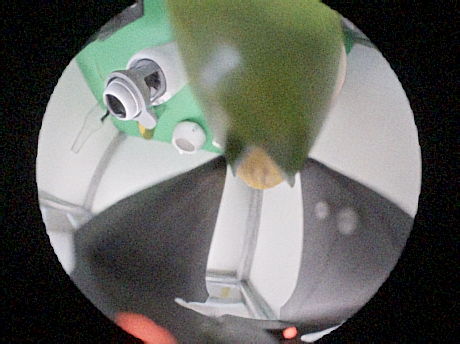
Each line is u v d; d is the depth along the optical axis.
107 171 0.359
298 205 0.201
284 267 0.158
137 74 0.070
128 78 0.060
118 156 0.406
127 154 0.422
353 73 0.056
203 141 0.358
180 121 0.346
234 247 0.347
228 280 0.255
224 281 0.252
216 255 0.324
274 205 0.304
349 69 0.060
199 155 0.484
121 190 0.347
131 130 0.419
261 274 0.217
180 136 0.305
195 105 0.277
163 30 0.073
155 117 0.127
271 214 0.305
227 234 0.366
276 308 0.093
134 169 0.400
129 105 0.084
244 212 0.411
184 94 0.243
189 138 0.312
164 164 0.439
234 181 0.459
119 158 0.403
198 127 0.300
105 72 0.109
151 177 0.404
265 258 0.240
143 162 0.423
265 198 0.381
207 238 0.050
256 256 0.292
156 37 0.084
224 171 0.071
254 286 0.211
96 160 0.307
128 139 0.457
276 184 0.063
